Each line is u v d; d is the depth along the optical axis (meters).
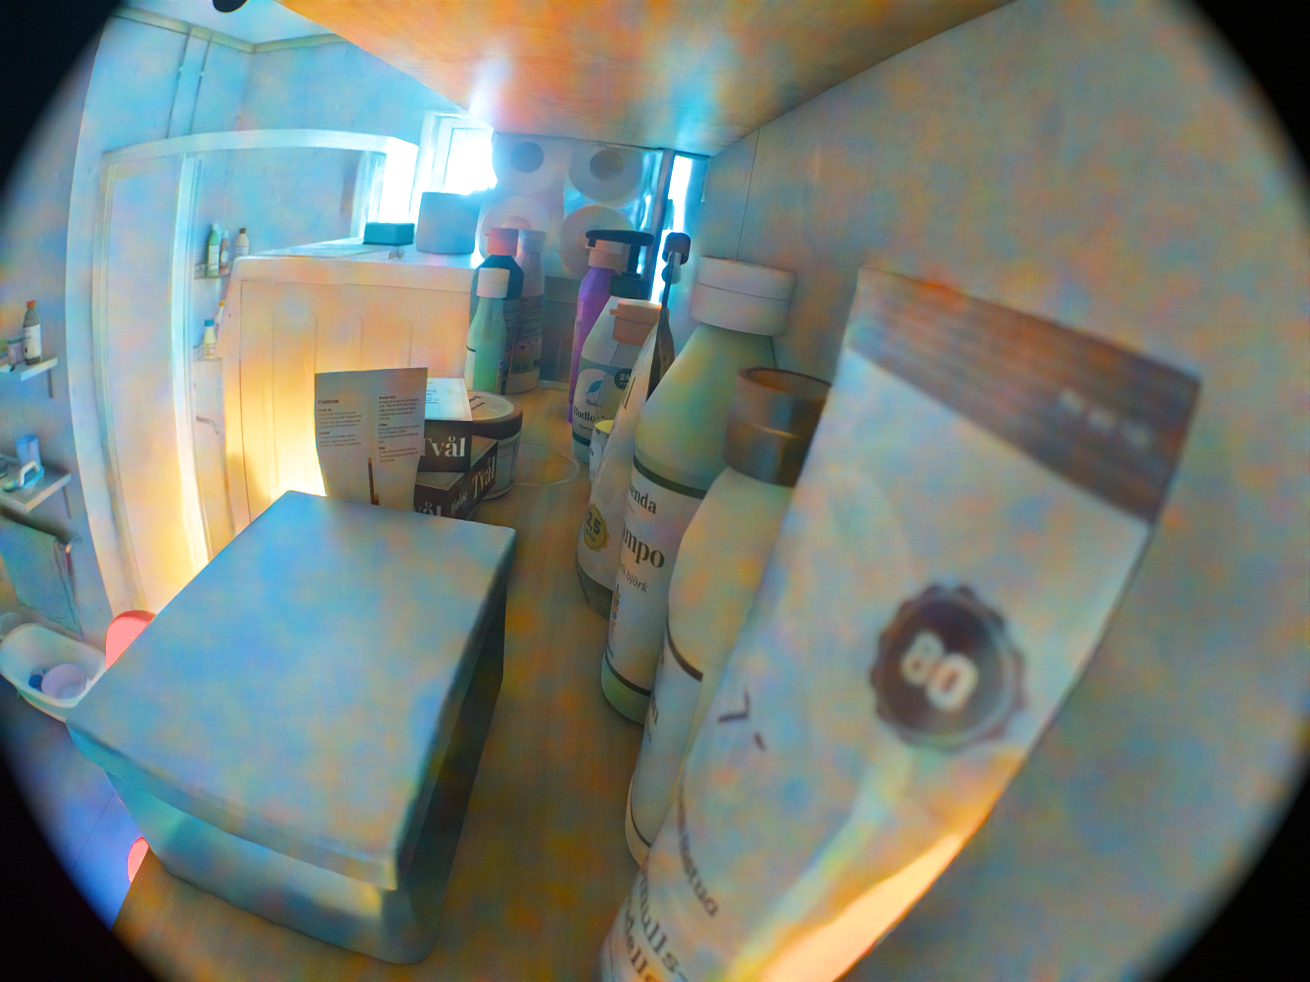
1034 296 0.125
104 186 1.238
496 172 0.722
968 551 0.063
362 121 2.019
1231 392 0.068
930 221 0.177
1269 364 0.059
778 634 0.097
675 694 0.180
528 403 0.716
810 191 0.305
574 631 0.351
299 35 1.793
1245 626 0.060
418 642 0.195
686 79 0.315
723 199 0.577
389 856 0.119
